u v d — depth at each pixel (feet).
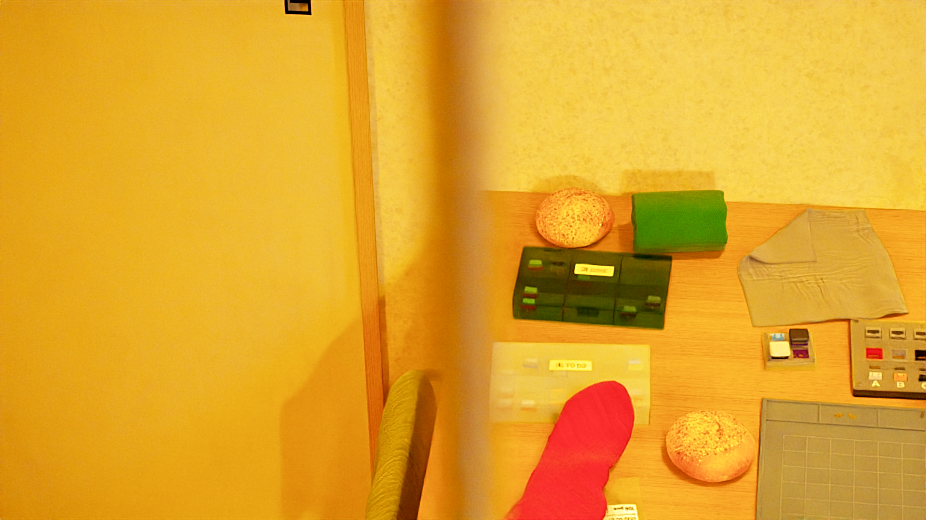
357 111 8.166
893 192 8.144
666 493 7.138
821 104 7.975
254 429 9.152
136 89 8.317
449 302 0.698
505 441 7.328
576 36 7.927
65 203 8.633
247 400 9.073
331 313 8.790
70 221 8.677
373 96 8.148
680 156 8.153
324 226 8.567
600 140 8.151
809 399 7.442
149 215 8.623
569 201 8.045
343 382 8.971
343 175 8.431
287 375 8.981
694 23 7.850
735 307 7.791
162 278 8.781
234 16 8.104
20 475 9.418
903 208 8.176
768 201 8.219
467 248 0.686
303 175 8.449
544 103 8.090
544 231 8.041
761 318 7.743
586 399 7.305
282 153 8.405
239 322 8.860
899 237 8.052
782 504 7.081
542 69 8.014
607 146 8.162
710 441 7.138
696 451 7.133
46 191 8.611
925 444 7.265
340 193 8.476
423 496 7.154
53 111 8.408
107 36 8.205
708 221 7.902
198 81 8.270
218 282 8.764
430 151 0.670
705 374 7.543
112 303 8.874
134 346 8.980
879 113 7.971
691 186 8.218
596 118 8.102
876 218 8.134
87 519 9.516
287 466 9.242
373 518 7.513
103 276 8.805
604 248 8.044
